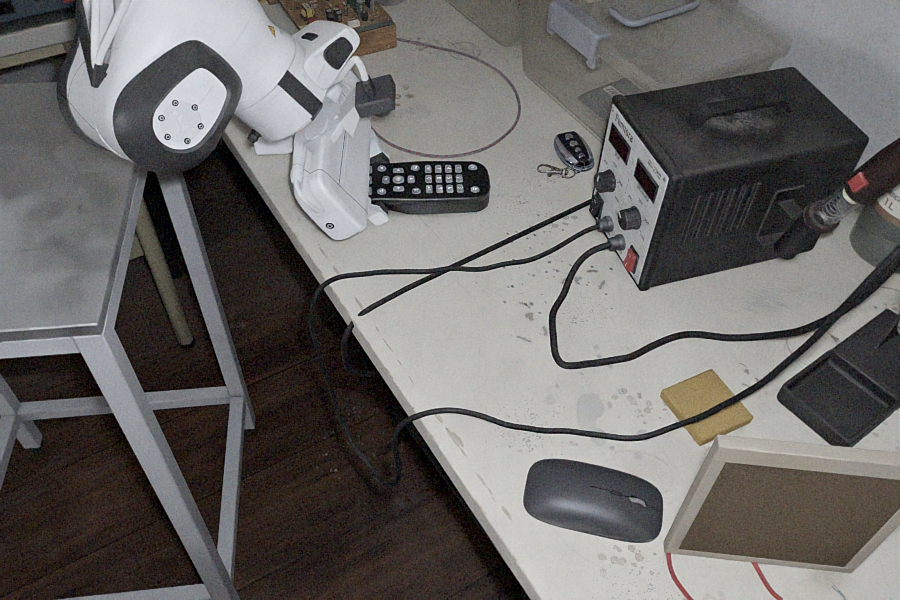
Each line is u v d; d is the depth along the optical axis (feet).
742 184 2.337
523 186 2.947
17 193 2.727
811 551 1.930
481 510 2.089
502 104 3.286
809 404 2.307
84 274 2.488
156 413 5.144
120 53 2.095
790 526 1.849
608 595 1.945
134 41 2.078
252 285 5.896
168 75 2.076
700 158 2.283
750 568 2.000
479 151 3.066
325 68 2.412
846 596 1.960
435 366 2.391
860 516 1.783
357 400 5.243
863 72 2.780
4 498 4.735
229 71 2.187
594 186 2.744
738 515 1.836
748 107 2.369
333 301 2.635
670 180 2.242
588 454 2.203
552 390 2.342
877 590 1.972
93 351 2.447
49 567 4.467
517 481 2.143
